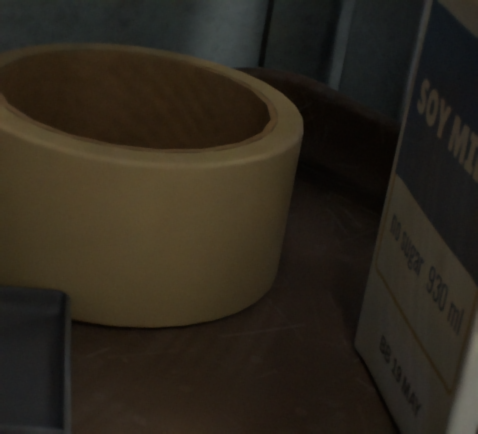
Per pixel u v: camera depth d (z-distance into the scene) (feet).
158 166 1.031
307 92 1.574
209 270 1.095
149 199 1.042
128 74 1.285
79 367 1.028
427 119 0.976
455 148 0.917
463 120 0.905
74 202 1.045
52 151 1.033
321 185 1.452
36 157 1.042
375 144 1.492
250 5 1.737
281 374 1.065
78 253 1.063
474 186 0.882
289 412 1.015
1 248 1.094
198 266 1.086
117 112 1.301
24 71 1.213
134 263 1.066
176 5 1.657
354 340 1.137
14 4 1.504
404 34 1.645
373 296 1.077
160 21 1.652
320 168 1.499
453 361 0.903
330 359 1.100
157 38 1.660
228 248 1.097
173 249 1.068
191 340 1.094
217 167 1.050
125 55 1.276
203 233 1.073
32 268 1.082
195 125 1.293
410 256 0.995
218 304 1.119
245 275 1.130
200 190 1.052
